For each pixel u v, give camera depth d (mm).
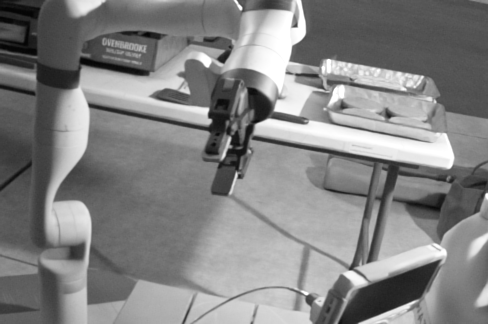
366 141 1488
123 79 1556
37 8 1542
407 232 2622
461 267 813
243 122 745
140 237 2153
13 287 1282
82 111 1016
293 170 3009
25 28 1559
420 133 1537
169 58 1713
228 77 791
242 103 759
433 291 858
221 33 946
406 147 1496
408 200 2860
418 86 2010
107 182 2486
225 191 735
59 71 963
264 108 802
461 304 776
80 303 1144
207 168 2832
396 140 1525
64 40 946
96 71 1572
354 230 2552
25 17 1541
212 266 2085
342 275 663
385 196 1603
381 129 1542
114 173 2577
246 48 835
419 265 729
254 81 787
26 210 2118
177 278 1968
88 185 2422
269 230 2413
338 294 658
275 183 2832
